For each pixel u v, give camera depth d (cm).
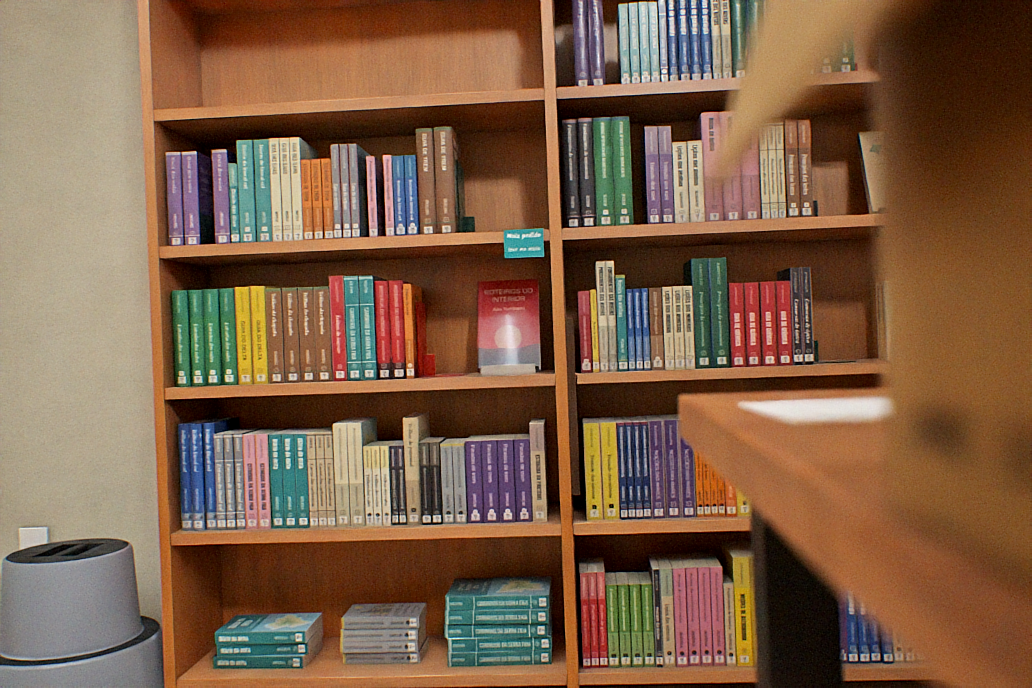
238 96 236.6
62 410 241.1
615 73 230.8
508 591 213.5
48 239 241.1
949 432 25.2
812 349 203.1
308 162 209.8
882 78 29.5
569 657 203.4
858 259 227.4
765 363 203.6
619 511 206.2
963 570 23.4
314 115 209.4
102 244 240.2
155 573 239.8
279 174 209.9
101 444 240.5
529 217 232.3
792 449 46.1
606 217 205.6
